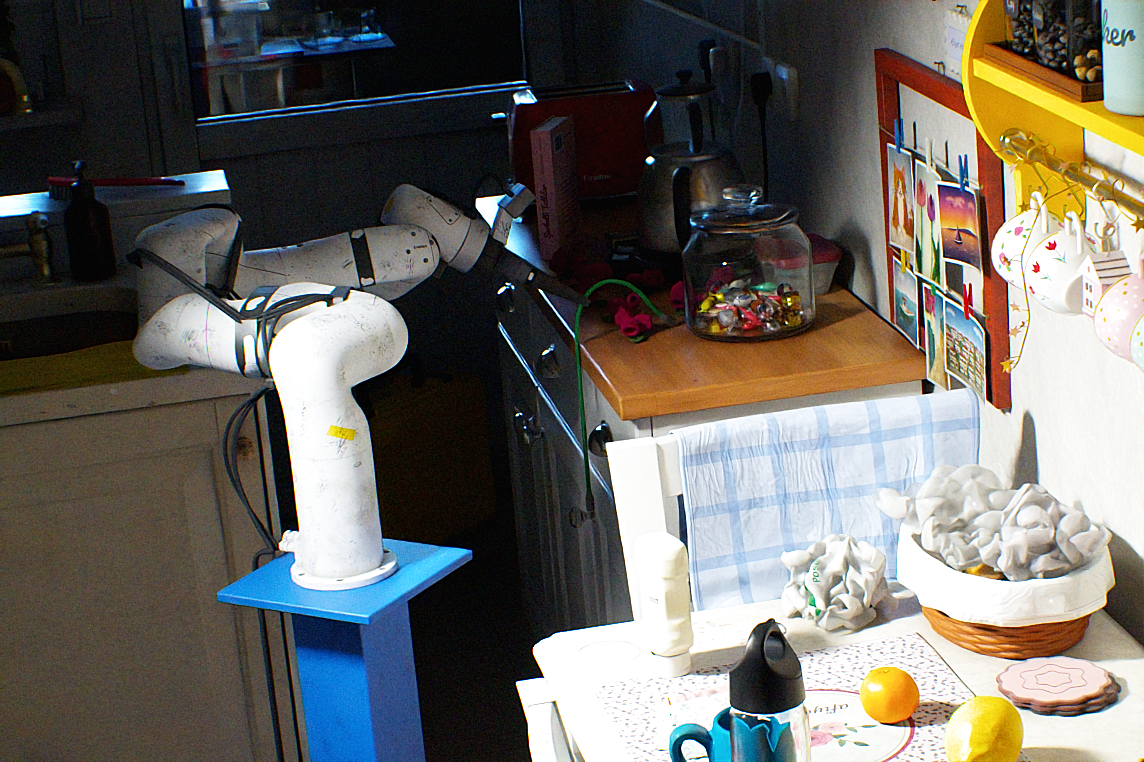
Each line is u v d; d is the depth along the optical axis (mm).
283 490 5483
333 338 2919
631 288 3536
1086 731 2513
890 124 3384
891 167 3368
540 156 3947
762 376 3339
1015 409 3097
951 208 3139
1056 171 2597
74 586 3482
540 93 4320
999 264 2704
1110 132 2348
